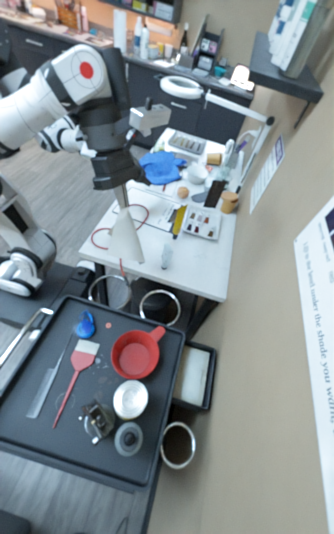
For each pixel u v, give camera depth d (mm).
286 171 672
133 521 1032
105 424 478
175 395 679
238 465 425
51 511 1005
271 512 308
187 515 588
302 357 345
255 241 752
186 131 2702
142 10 2299
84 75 383
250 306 615
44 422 545
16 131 421
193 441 590
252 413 434
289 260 481
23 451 490
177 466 554
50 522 986
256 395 441
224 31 2422
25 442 518
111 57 409
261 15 2275
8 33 668
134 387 536
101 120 433
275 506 304
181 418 992
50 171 2410
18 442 515
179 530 609
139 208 1109
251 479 373
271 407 382
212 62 2509
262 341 486
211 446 576
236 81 2322
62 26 2509
